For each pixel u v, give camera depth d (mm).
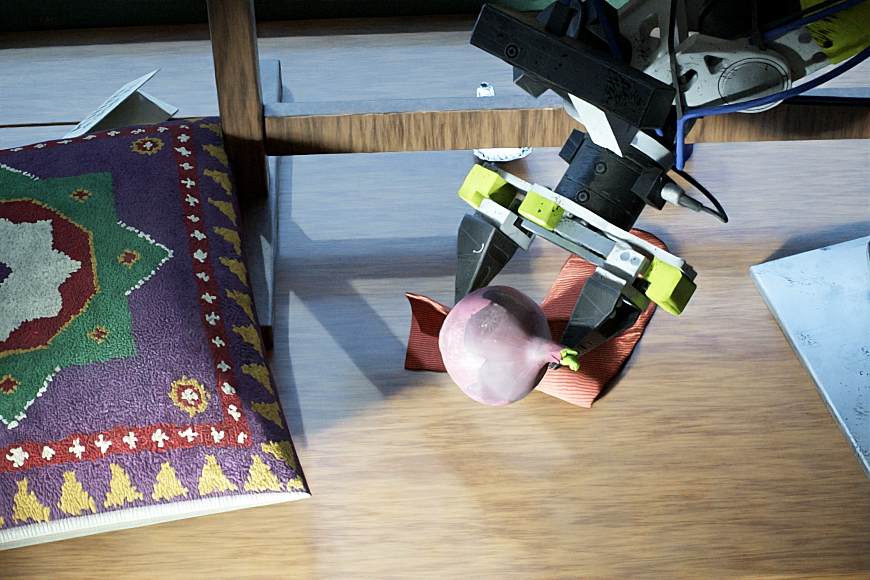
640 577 1445
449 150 1725
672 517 1478
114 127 1748
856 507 1480
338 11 1835
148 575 1452
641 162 1382
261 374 1476
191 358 1450
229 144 1615
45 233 1509
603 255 1382
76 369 1433
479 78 1782
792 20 1330
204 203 1555
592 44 1350
